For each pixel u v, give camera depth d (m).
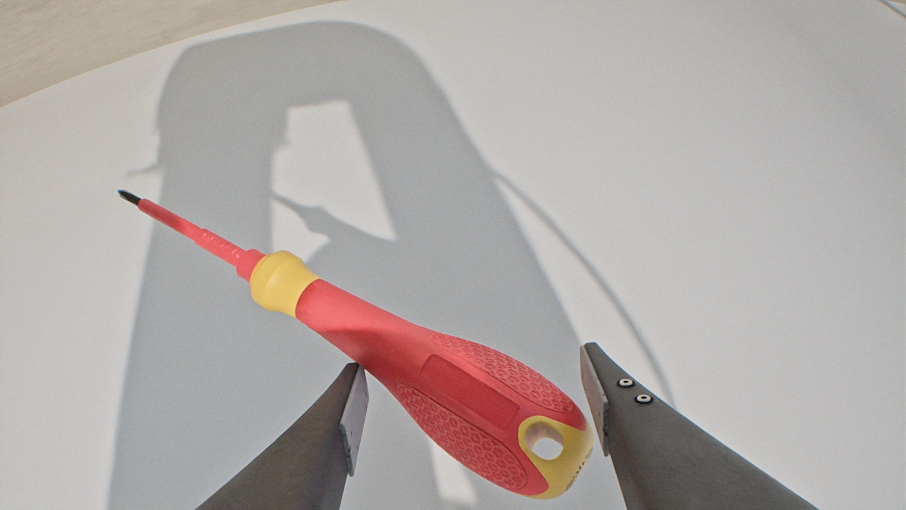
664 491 0.117
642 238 0.400
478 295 0.395
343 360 0.386
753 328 0.351
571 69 0.528
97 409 0.403
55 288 0.479
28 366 0.438
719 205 0.408
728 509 0.109
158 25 0.757
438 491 0.333
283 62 0.617
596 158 0.451
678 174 0.430
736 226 0.395
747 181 0.418
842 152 0.427
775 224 0.392
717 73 0.504
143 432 0.386
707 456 0.124
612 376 0.160
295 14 0.695
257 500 0.135
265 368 0.394
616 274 0.387
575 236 0.410
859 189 0.401
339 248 0.438
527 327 0.377
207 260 0.457
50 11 0.712
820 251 0.374
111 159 0.573
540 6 0.616
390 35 0.615
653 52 0.534
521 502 0.322
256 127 0.548
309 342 0.398
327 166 0.493
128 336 0.432
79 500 0.369
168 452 0.375
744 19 0.569
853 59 0.511
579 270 0.394
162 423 0.387
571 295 0.384
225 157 0.529
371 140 0.504
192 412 0.387
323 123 0.531
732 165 0.429
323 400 0.171
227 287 0.438
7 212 0.567
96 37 0.757
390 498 0.336
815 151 0.430
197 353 0.411
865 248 0.370
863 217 0.386
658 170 0.435
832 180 0.410
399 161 0.481
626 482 0.135
